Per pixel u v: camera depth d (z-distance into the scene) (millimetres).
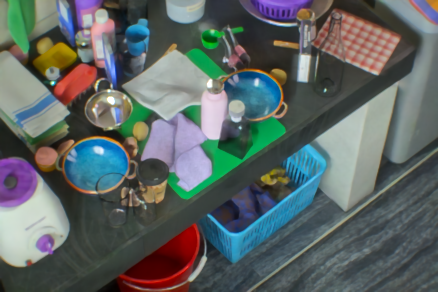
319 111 2905
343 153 3434
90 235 2661
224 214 3470
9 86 2840
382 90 3078
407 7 3123
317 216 3613
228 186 2804
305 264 3558
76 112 2893
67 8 2902
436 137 3745
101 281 2672
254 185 3595
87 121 2875
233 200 3520
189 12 3057
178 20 3090
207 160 2771
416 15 3108
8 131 2852
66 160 2740
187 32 3072
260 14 3114
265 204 3530
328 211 3625
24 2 2849
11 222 2486
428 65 3254
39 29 3037
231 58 2929
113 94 2891
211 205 2811
